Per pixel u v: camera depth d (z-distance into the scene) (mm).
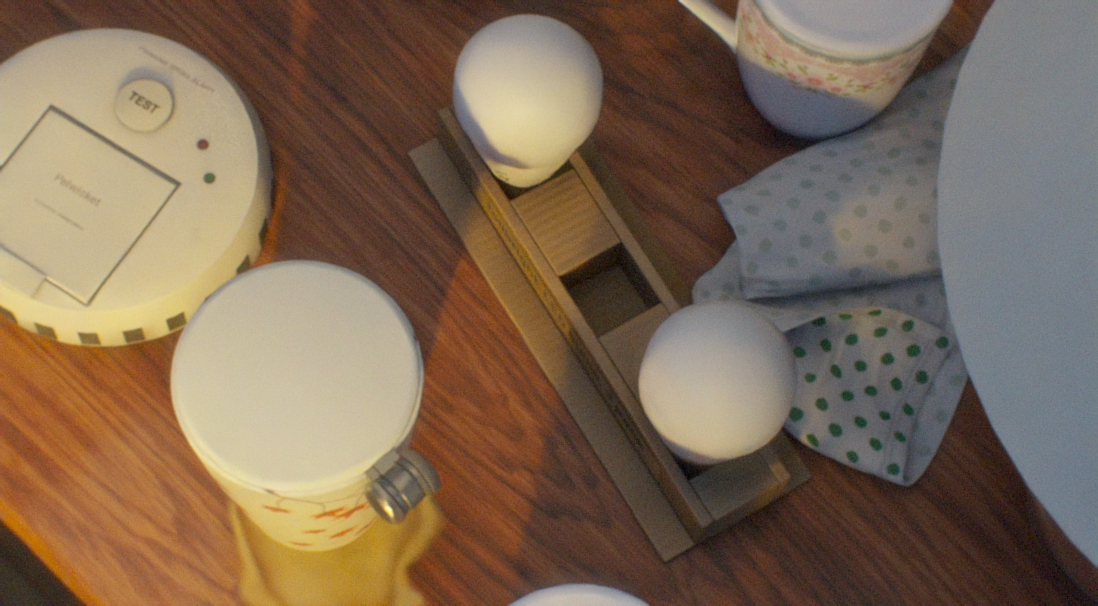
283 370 804
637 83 1008
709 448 850
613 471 940
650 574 929
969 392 964
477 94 882
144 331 941
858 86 924
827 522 941
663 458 917
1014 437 650
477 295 969
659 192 990
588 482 942
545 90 875
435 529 931
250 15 1010
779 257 949
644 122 1001
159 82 956
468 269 973
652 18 1020
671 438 857
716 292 951
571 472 943
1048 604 933
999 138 649
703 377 835
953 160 676
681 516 930
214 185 944
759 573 932
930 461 949
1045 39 639
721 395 835
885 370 960
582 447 947
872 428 941
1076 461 630
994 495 949
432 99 1000
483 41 884
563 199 955
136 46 964
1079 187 605
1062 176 613
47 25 1003
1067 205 610
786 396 850
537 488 940
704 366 835
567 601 808
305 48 1006
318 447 796
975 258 655
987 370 654
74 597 1723
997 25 685
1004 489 950
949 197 674
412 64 1006
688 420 843
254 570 921
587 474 943
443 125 969
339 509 832
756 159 998
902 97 994
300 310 813
